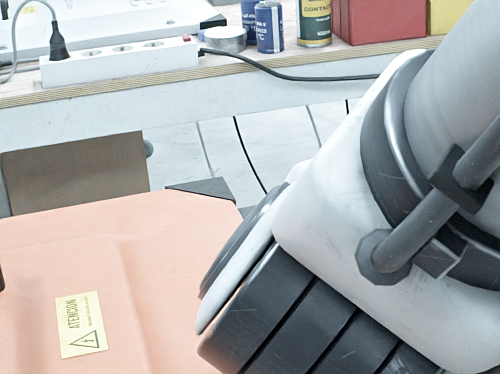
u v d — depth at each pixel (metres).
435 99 0.176
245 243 0.238
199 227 0.572
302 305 0.228
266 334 0.229
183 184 0.632
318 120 3.454
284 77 1.495
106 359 0.405
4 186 2.023
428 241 0.175
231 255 0.241
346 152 0.193
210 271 0.246
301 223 0.195
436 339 0.200
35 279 0.474
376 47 1.550
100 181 1.913
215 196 0.613
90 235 0.524
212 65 1.458
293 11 1.806
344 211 0.185
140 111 1.438
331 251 0.195
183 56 1.438
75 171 1.879
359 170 0.191
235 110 1.502
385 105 0.188
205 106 1.479
